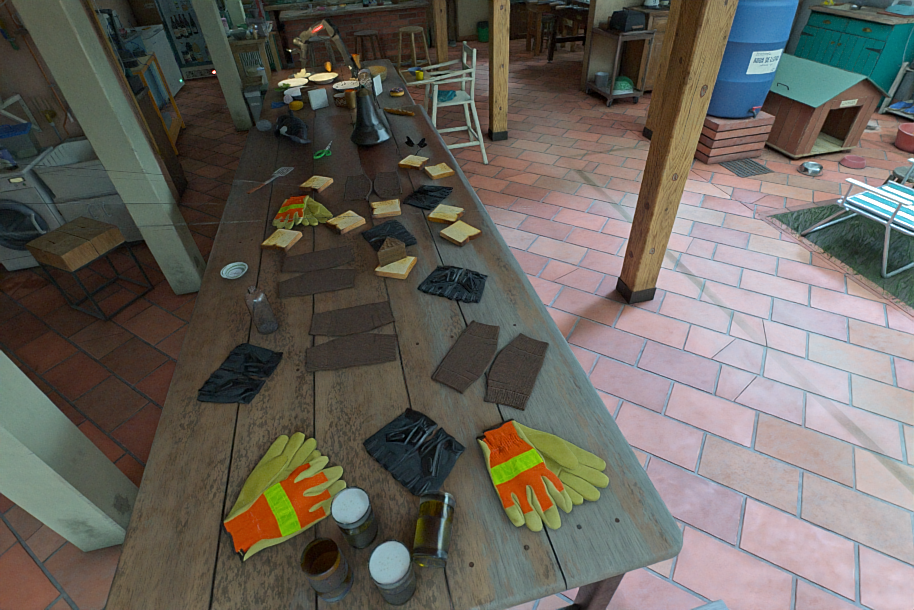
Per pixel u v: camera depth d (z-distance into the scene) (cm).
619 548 89.6
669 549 89.0
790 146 391.2
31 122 323.2
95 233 261.7
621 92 512.7
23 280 314.7
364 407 119.1
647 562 88.1
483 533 93.3
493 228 183.2
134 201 249.2
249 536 92.5
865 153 399.5
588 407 115.5
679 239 310.3
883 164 381.6
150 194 248.9
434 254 171.4
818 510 168.7
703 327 245.7
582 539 91.3
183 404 122.9
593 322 252.8
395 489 101.5
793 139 387.1
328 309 150.1
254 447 111.6
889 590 147.3
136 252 334.6
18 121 307.6
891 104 484.7
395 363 130.4
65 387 235.8
